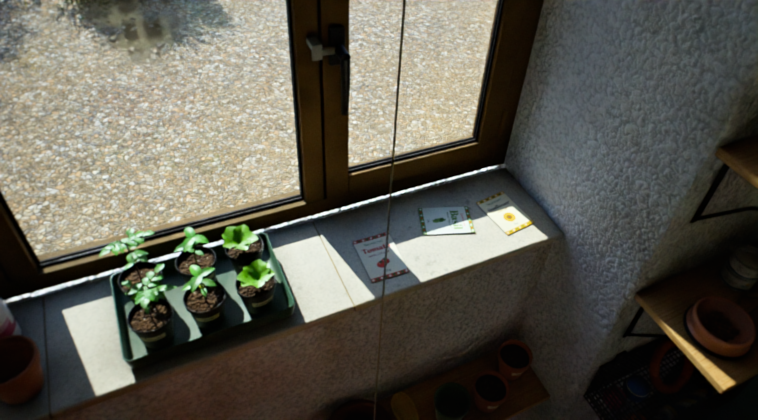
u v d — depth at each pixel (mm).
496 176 1430
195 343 987
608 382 1358
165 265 1100
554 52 1188
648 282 1169
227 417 1195
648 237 1081
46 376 941
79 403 916
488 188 1394
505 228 1297
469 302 1370
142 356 945
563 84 1188
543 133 1290
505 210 1341
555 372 1508
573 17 1112
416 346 1386
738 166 884
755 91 851
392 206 1314
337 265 1172
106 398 935
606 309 1250
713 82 876
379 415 1377
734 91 848
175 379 1033
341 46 986
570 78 1163
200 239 1023
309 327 1075
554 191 1310
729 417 1760
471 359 1590
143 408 1042
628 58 1013
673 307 1145
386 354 1344
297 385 1245
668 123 971
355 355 1278
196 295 1009
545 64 1222
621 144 1083
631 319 1267
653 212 1054
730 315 1127
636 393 1430
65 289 1090
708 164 940
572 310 1365
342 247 1208
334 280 1144
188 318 1042
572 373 1436
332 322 1149
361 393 1412
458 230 1276
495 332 1548
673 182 994
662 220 1039
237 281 1040
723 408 1773
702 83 893
